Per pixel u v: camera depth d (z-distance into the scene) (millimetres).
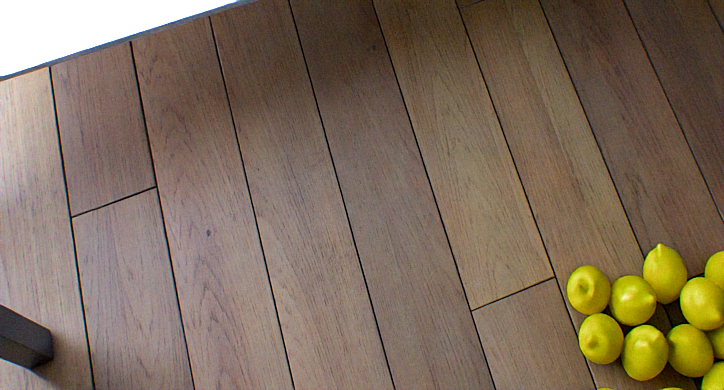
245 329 1026
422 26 1186
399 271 1051
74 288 1048
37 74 1165
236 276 1051
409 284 1044
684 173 1096
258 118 1134
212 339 1022
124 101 1147
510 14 1192
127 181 1102
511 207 1081
